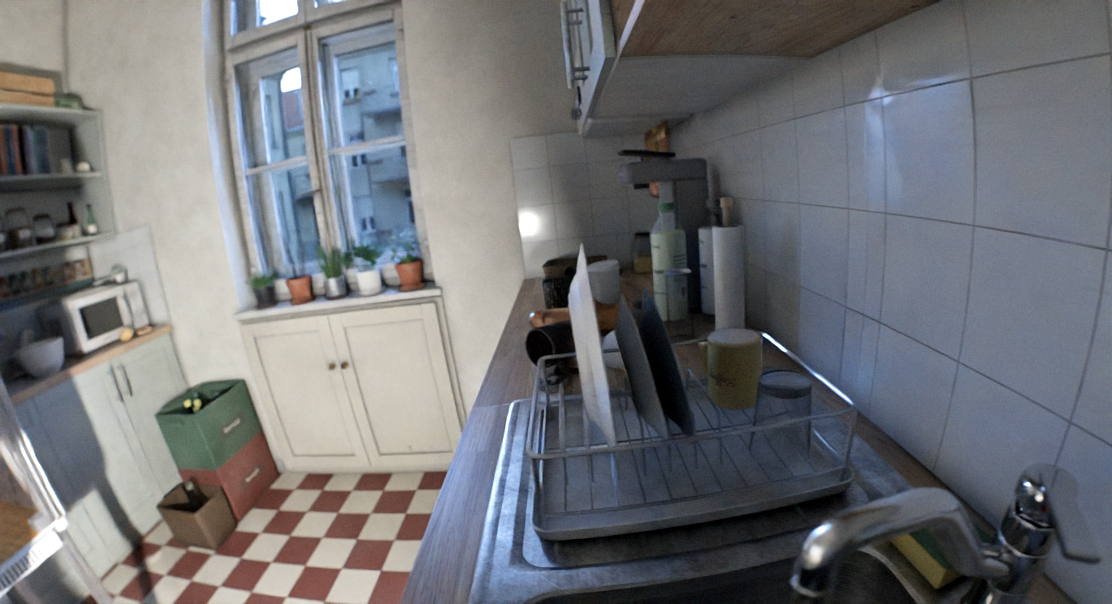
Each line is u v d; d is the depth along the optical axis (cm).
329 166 182.8
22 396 96.1
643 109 106.6
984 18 27.5
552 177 175.4
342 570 142.6
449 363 193.3
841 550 18.5
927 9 34.1
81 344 136.2
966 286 37.4
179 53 150.6
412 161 183.6
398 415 197.9
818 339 71.3
